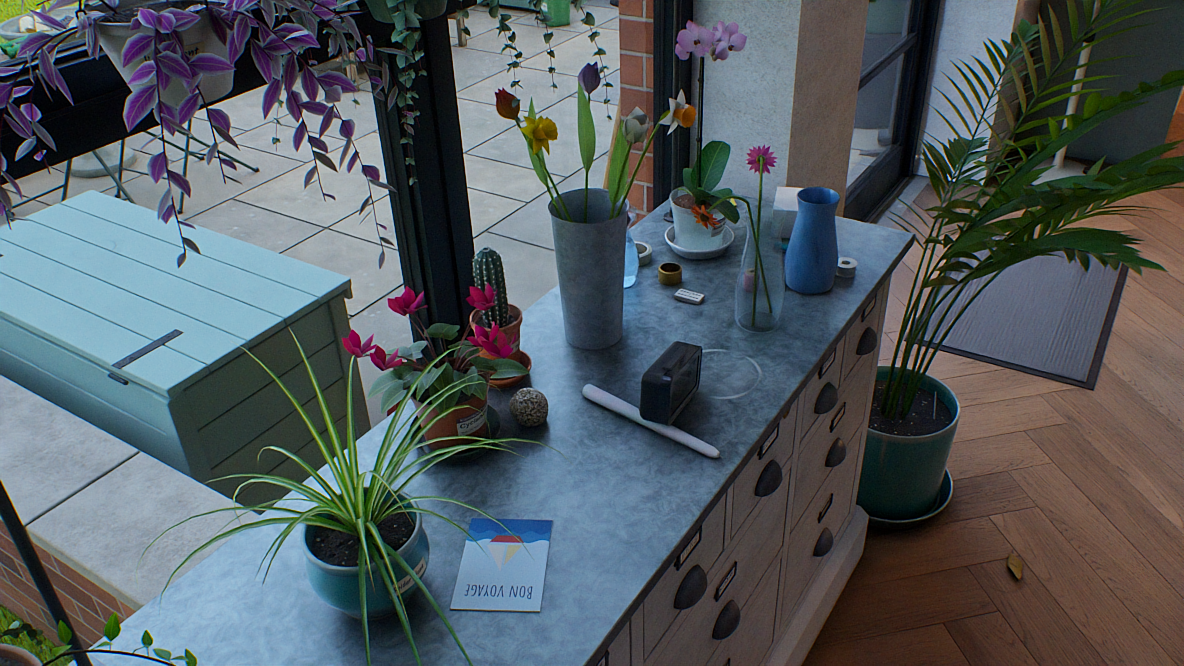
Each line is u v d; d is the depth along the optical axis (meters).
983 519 2.406
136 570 1.743
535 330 1.602
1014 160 4.238
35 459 2.023
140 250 2.612
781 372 1.473
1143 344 3.016
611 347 1.550
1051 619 2.139
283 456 2.441
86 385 2.308
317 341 2.431
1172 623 2.117
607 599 1.111
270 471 2.421
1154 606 2.158
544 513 1.234
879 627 2.139
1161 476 2.511
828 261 1.626
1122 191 2.014
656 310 1.639
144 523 1.846
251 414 2.310
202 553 1.773
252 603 1.127
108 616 1.918
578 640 1.063
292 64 0.821
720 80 1.992
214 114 0.803
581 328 1.527
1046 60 2.044
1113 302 3.223
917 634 2.119
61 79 0.821
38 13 0.791
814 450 1.756
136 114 0.768
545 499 1.256
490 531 1.208
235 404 2.259
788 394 1.426
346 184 4.311
